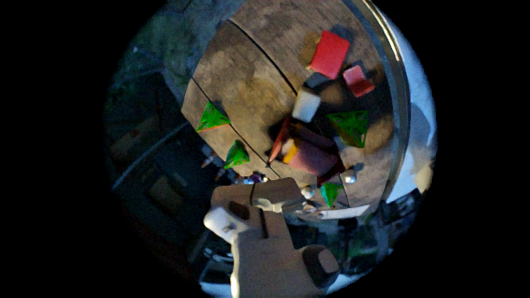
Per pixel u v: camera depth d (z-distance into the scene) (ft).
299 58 0.447
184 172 6.607
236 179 6.551
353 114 0.488
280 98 0.620
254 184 0.700
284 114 0.675
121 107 1.680
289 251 0.228
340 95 0.483
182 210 4.872
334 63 0.303
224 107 0.794
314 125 0.650
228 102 0.754
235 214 0.304
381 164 0.590
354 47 0.294
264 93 0.632
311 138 0.597
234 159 0.958
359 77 0.340
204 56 0.563
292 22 0.327
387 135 0.455
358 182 0.804
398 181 0.533
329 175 0.493
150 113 4.809
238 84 0.643
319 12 0.239
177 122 6.333
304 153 0.480
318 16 0.259
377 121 0.452
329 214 1.469
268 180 0.788
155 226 2.486
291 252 0.228
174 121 6.473
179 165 6.448
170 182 9.365
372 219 6.236
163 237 2.442
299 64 0.467
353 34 0.248
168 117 6.607
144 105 3.722
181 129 6.661
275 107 0.666
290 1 0.234
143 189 3.133
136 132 4.656
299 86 0.541
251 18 0.350
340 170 0.428
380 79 0.315
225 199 0.342
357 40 0.259
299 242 12.740
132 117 3.016
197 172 7.622
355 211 1.206
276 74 0.539
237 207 0.345
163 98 5.377
